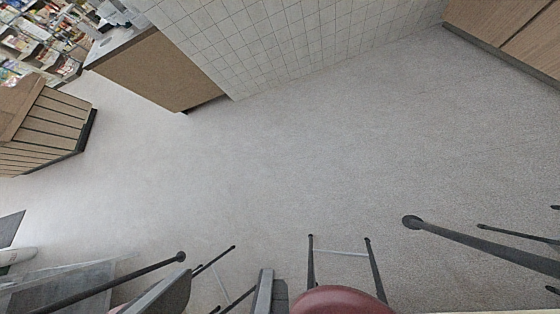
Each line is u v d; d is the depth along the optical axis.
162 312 0.067
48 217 2.087
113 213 1.719
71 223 1.885
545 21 0.806
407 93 1.190
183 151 1.738
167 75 1.402
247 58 1.303
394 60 1.332
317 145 1.263
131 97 2.651
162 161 1.786
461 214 0.849
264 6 0.992
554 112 0.885
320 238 1.014
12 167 2.395
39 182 2.546
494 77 1.046
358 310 0.387
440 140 1.008
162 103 1.700
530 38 0.874
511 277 0.719
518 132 0.902
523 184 0.818
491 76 1.054
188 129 1.854
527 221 0.767
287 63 1.423
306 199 1.133
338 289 0.427
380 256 0.889
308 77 1.566
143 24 1.126
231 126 1.648
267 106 1.594
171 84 1.497
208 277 1.144
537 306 0.669
